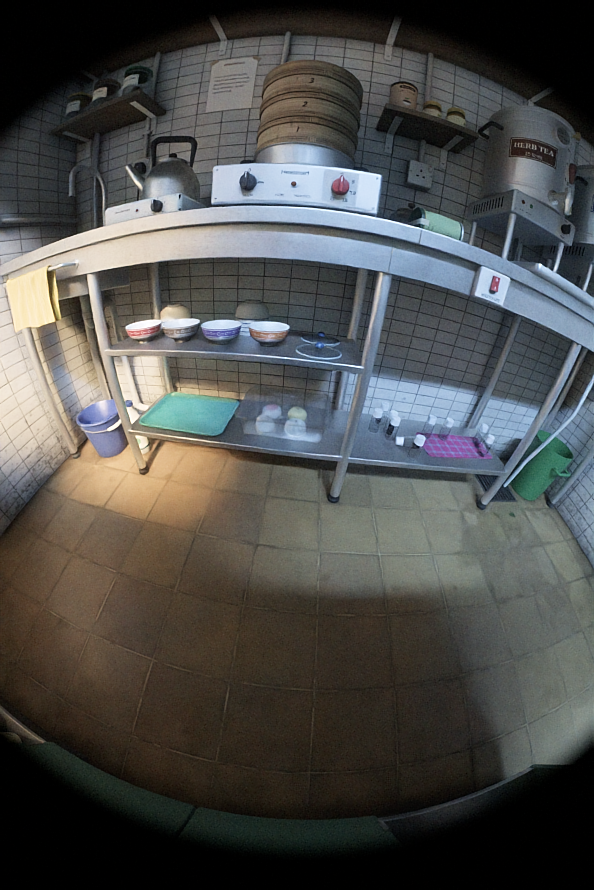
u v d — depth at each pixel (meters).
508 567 0.673
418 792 0.184
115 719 0.262
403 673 0.438
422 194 0.587
